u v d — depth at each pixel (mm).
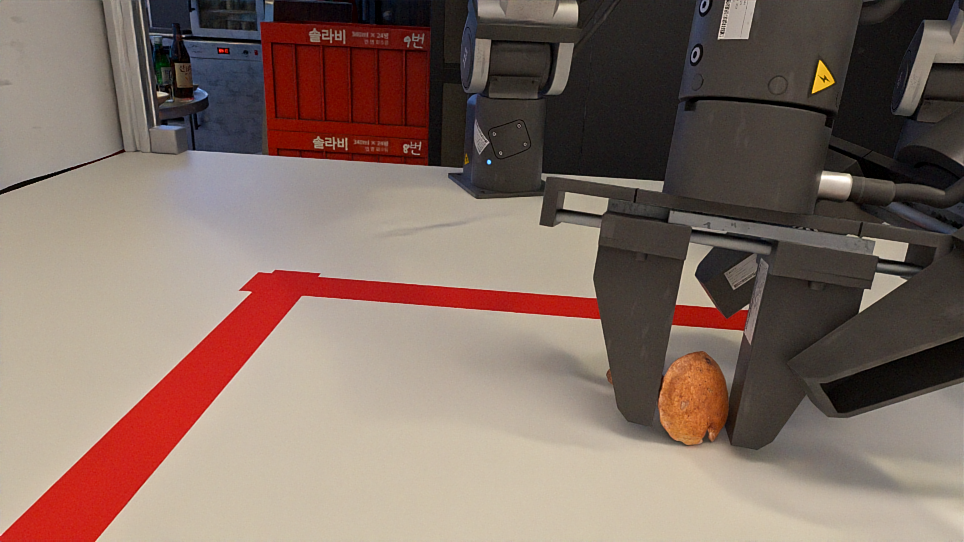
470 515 233
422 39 1546
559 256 487
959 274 230
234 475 247
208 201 574
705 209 257
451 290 418
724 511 242
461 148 1433
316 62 1588
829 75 232
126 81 711
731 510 242
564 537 226
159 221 517
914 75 585
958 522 242
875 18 246
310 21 1815
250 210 555
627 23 1217
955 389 333
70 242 465
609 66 1244
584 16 1211
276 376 313
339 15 2215
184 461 253
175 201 569
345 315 378
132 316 363
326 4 2053
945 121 265
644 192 261
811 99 232
